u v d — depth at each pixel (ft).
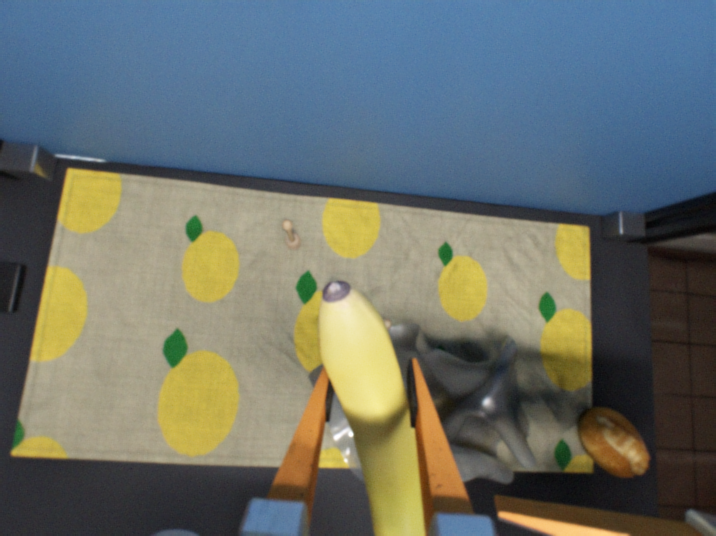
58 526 1.362
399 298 1.621
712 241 3.662
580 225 1.773
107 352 1.458
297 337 1.549
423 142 1.180
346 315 0.441
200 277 1.538
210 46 0.809
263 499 0.377
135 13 0.731
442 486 0.405
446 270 1.663
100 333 1.465
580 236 1.761
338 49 0.788
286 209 1.618
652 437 1.667
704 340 4.564
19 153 1.414
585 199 1.586
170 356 1.482
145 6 0.711
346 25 0.720
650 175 1.297
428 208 1.697
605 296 1.736
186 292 1.523
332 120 1.086
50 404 1.411
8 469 1.368
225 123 1.154
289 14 0.704
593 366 1.682
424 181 1.519
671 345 4.505
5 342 1.425
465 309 1.648
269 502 0.372
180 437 1.446
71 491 1.382
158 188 1.568
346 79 0.889
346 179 1.565
